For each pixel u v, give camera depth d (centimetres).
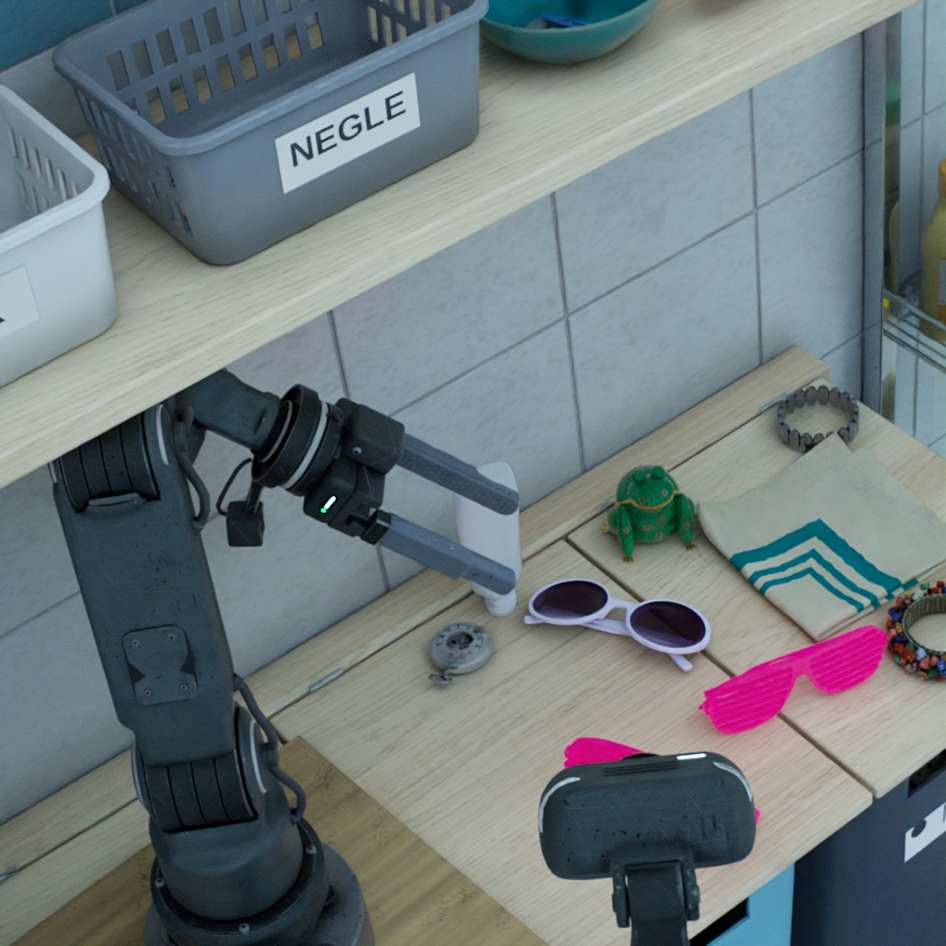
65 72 107.4
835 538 155.9
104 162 112.9
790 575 153.3
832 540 155.7
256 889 120.8
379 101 106.5
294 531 148.6
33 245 97.5
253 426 125.9
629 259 156.2
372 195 110.5
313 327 139.5
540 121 114.2
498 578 130.5
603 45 115.7
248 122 101.1
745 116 156.1
